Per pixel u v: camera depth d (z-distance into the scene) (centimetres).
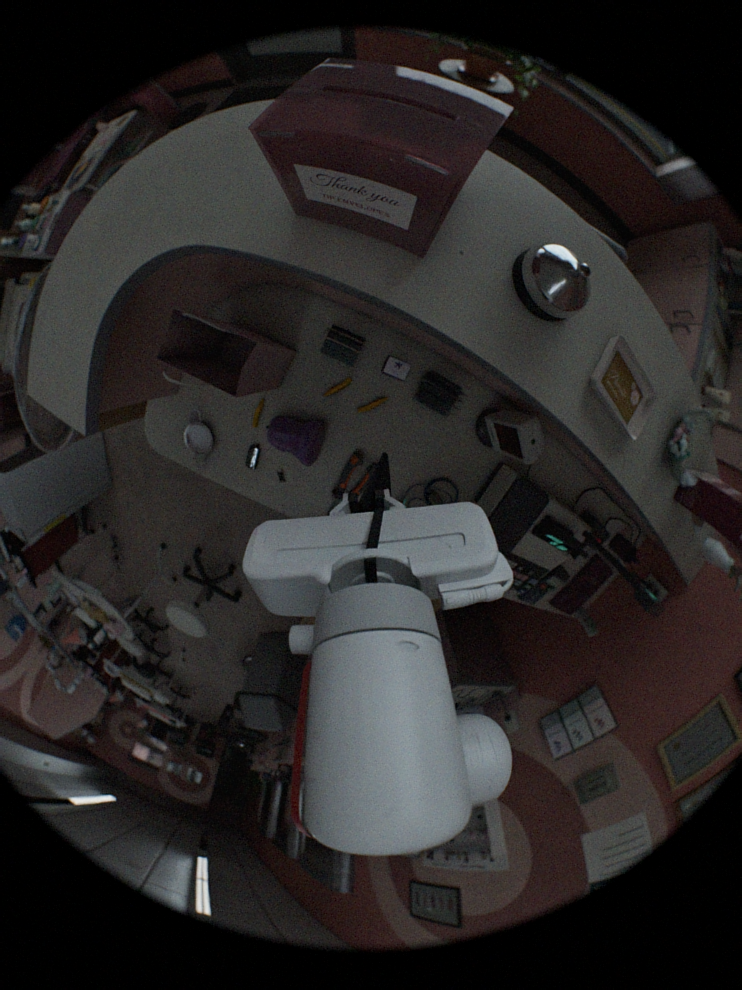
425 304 20.4
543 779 50.1
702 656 26.0
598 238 14.1
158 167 9.3
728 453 35.4
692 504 23.8
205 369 37.0
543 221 14.8
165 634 227.7
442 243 17.5
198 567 160.0
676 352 18.2
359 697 8.6
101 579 196.7
